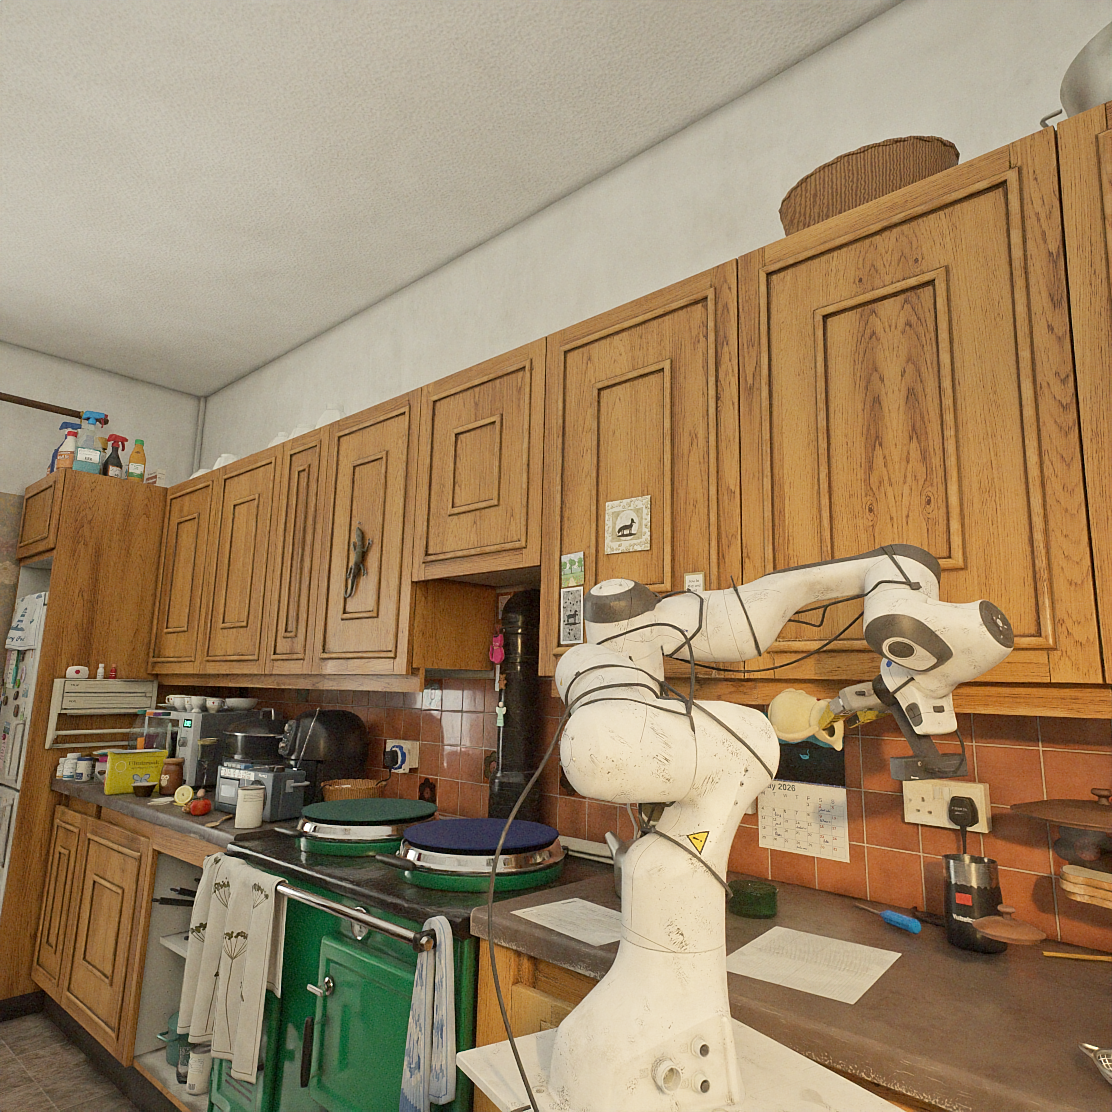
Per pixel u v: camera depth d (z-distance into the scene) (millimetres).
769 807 1785
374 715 2908
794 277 1544
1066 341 1203
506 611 2304
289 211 2700
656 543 1687
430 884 1667
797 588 1165
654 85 2105
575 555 1842
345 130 2301
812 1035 1013
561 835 2201
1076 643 1140
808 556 1441
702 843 805
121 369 4120
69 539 3432
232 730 2894
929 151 1519
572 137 2305
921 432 1332
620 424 1807
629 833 2042
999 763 1485
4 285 3278
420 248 2902
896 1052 947
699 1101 744
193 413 4458
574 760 799
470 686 2557
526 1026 1375
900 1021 1027
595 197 2480
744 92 2124
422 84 2120
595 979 1339
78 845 3045
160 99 2208
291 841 2140
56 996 2960
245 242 2897
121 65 2094
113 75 2129
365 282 3157
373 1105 1545
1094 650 1124
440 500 2246
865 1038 976
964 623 1012
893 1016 1042
